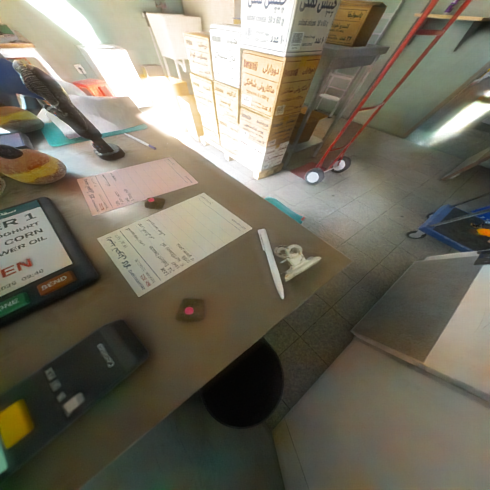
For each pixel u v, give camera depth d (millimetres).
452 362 411
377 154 1731
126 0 1592
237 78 877
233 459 358
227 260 197
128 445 112
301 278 188
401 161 1668
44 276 165
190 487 256
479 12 1199
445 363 418
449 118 2469
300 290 180
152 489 220
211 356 143
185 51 1839
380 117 2002
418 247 1048
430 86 1579
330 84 2138
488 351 391
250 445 434
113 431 116
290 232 226
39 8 1404
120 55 1653
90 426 117
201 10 1682
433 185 1448
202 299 169
